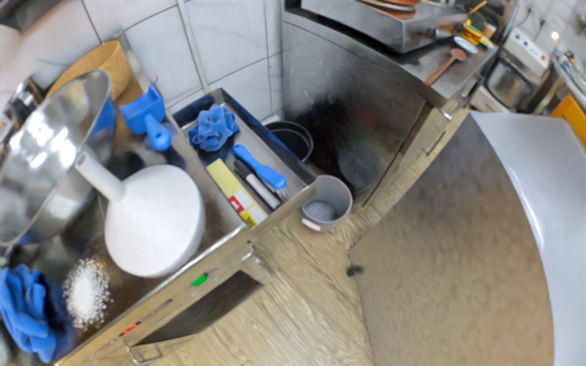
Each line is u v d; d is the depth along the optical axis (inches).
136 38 15.87
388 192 46.75
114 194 5.71
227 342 33.11
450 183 13.23
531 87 40.80
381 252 26.34
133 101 11.48
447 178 13.47
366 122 25.79
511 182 8.12
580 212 6.99
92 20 11.02
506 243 8.64
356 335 33.78
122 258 6.65
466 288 11.95
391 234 23.23
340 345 33.04
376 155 27.89
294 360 31.89
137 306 6.54
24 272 5.42
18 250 6.68
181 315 15.90
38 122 7.48
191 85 25.03
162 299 7.57
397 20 14.92
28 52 7.39
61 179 4.75
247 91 32.24
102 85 8.30
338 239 42.14
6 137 6.12
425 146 38.47
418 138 23.52
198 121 19.29
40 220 4.42
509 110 49.19
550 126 10.90
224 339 33.34
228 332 33.99
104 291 6.59
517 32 34.64
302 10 23.43
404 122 21.12
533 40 37.53
